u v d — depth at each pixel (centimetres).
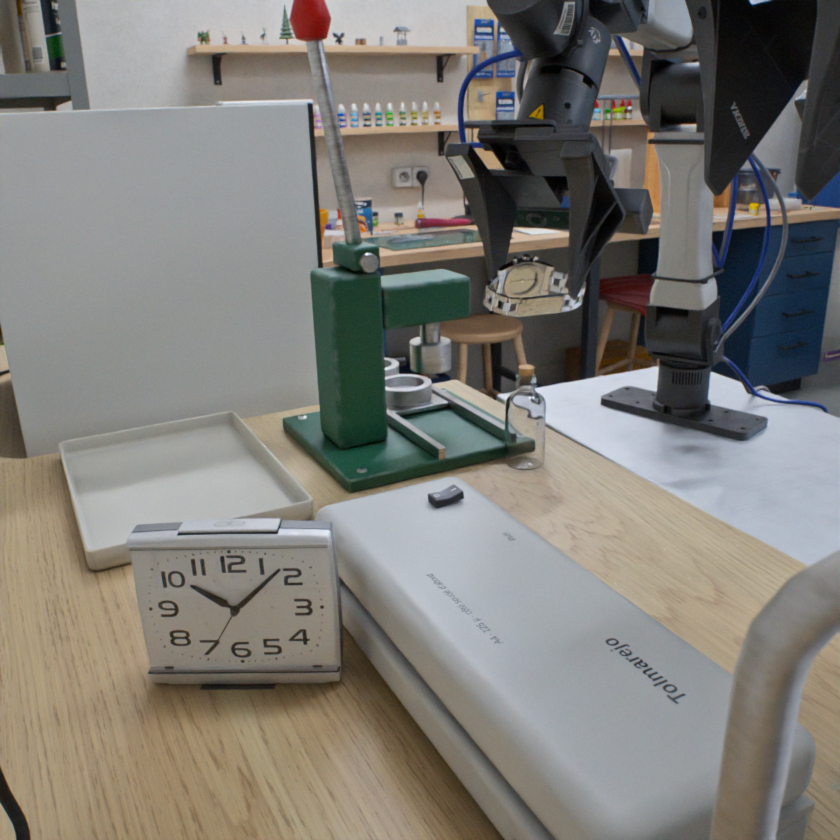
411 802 42.2
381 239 262.5
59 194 93.4
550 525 70.4
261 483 79.4
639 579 61.9
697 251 90.6
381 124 283.6
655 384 114.9
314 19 70.8
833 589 17.6
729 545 66.3
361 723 47.9
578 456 84.3
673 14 73.6
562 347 363.6
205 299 104.6
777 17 39.4
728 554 64.9
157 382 105.0
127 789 43.4
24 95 162.6
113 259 98.2
